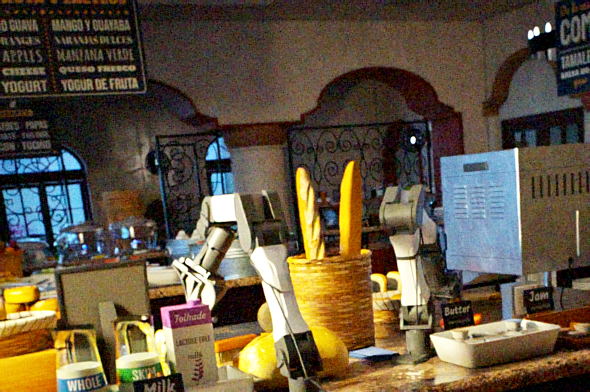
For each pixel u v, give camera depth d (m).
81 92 4.992
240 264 4.702
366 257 2.425
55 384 1.975
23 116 7.649
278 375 1.921
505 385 1.947
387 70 12.232
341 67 11.899
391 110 15.026
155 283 4.693
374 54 12.086
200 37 10.971
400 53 12.262
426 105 12.918
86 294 2.111
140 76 5.123
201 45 10.994
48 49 4.874
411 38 12.299
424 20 12.341
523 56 11.943
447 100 12.737
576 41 6.575
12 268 5.454
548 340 2.066
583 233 2.659
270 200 1.800
